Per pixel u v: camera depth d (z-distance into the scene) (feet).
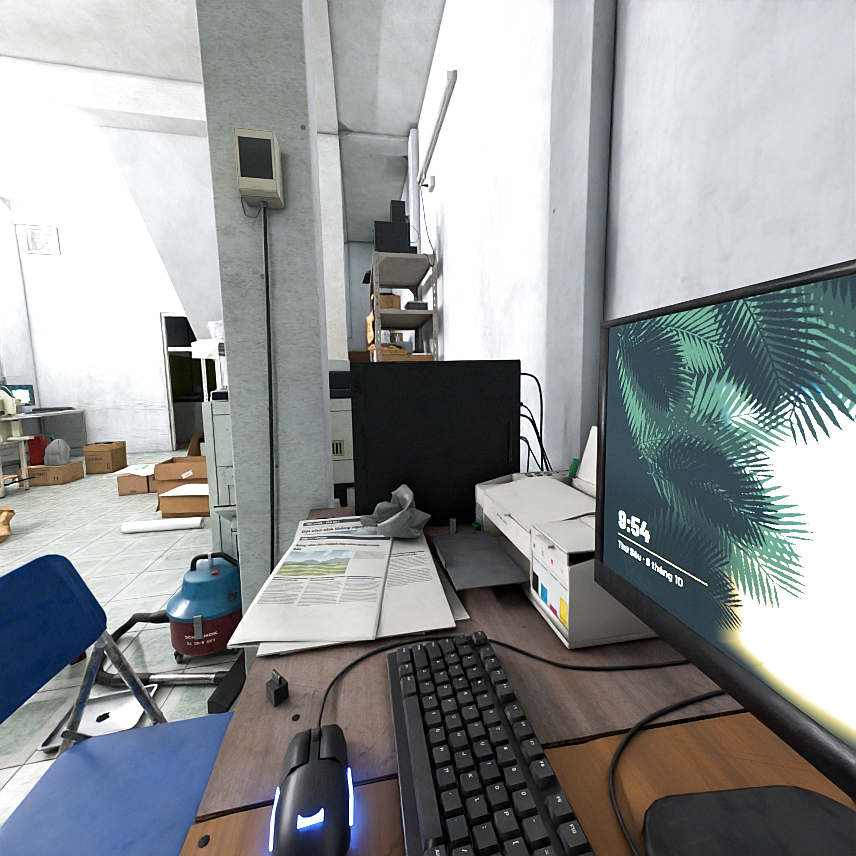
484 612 1.944
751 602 0.902
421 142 11.432
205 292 16.113
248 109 3.182
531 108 4.516
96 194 17.797
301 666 1.606
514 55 4.935
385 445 2.975
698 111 2.386
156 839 1.921
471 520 3.097
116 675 4.701
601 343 1.397
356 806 1.085
